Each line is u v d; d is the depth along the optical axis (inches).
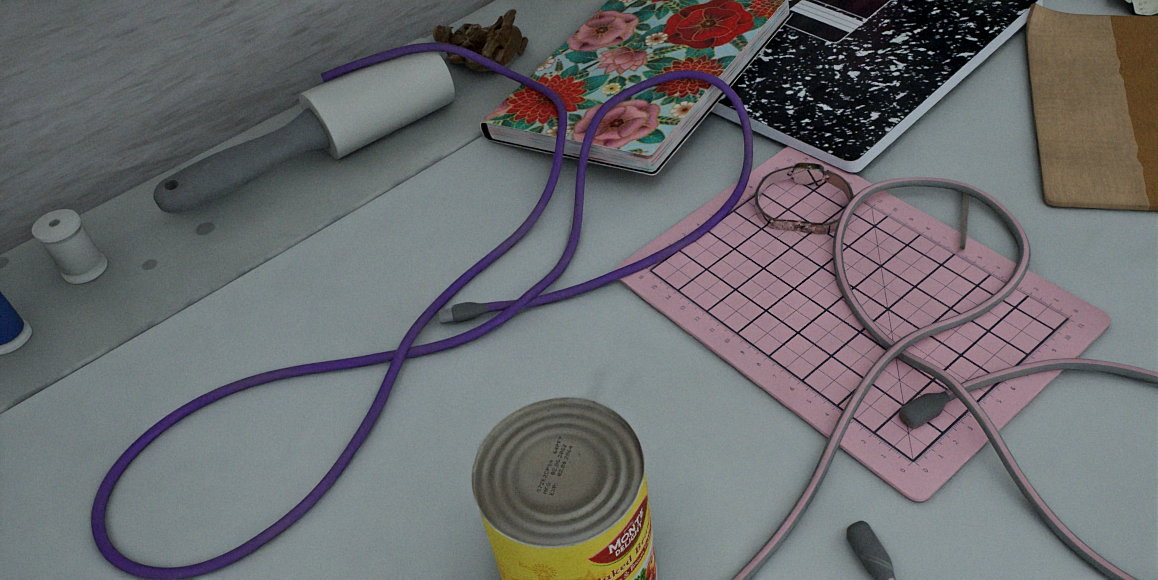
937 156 28.45
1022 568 20.31
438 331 25.70
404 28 35.32
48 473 23.84
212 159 28.61
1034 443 22.15
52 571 22.13
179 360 25.79
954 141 28.80
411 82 30.04
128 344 26.29
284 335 26.05
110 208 29.84
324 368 24.97
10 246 30.30
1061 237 26.04
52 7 27.75
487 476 18.00
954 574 20.33
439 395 24.34
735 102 28.64
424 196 29.17
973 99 29.93
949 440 22.16
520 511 17.48
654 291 25.75
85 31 28.58
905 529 21.04
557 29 34.14
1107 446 21.97
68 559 22.29
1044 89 29.59
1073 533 20.49
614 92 29.76
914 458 21.93
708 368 24.20
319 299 26.79
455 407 24.06
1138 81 29.45
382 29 34.75
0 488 23.68
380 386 24.68
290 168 30.42
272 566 21.71
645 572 19.24
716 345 24.42
